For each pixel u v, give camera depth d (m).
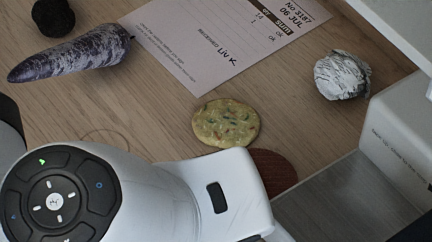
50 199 0.644
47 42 1.275
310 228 1.081
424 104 1.085
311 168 1.185
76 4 1.316
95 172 0.647
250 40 1.294
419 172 1.074
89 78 1.245
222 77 1.256
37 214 0.642
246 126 1.201
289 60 1.281
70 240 0.636
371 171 1.129
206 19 1.310
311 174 1.180
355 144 1.209
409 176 1.091
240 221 0.763
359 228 1.084
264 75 1.264
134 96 1.233
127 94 1.234
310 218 1.088
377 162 1.128
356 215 1.094
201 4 1.325
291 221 1.085
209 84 1.249
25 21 1.294
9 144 0.731
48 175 0.653
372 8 0.786
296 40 1.301
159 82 1.248
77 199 0.641
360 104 1.246
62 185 0.645
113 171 0.652
